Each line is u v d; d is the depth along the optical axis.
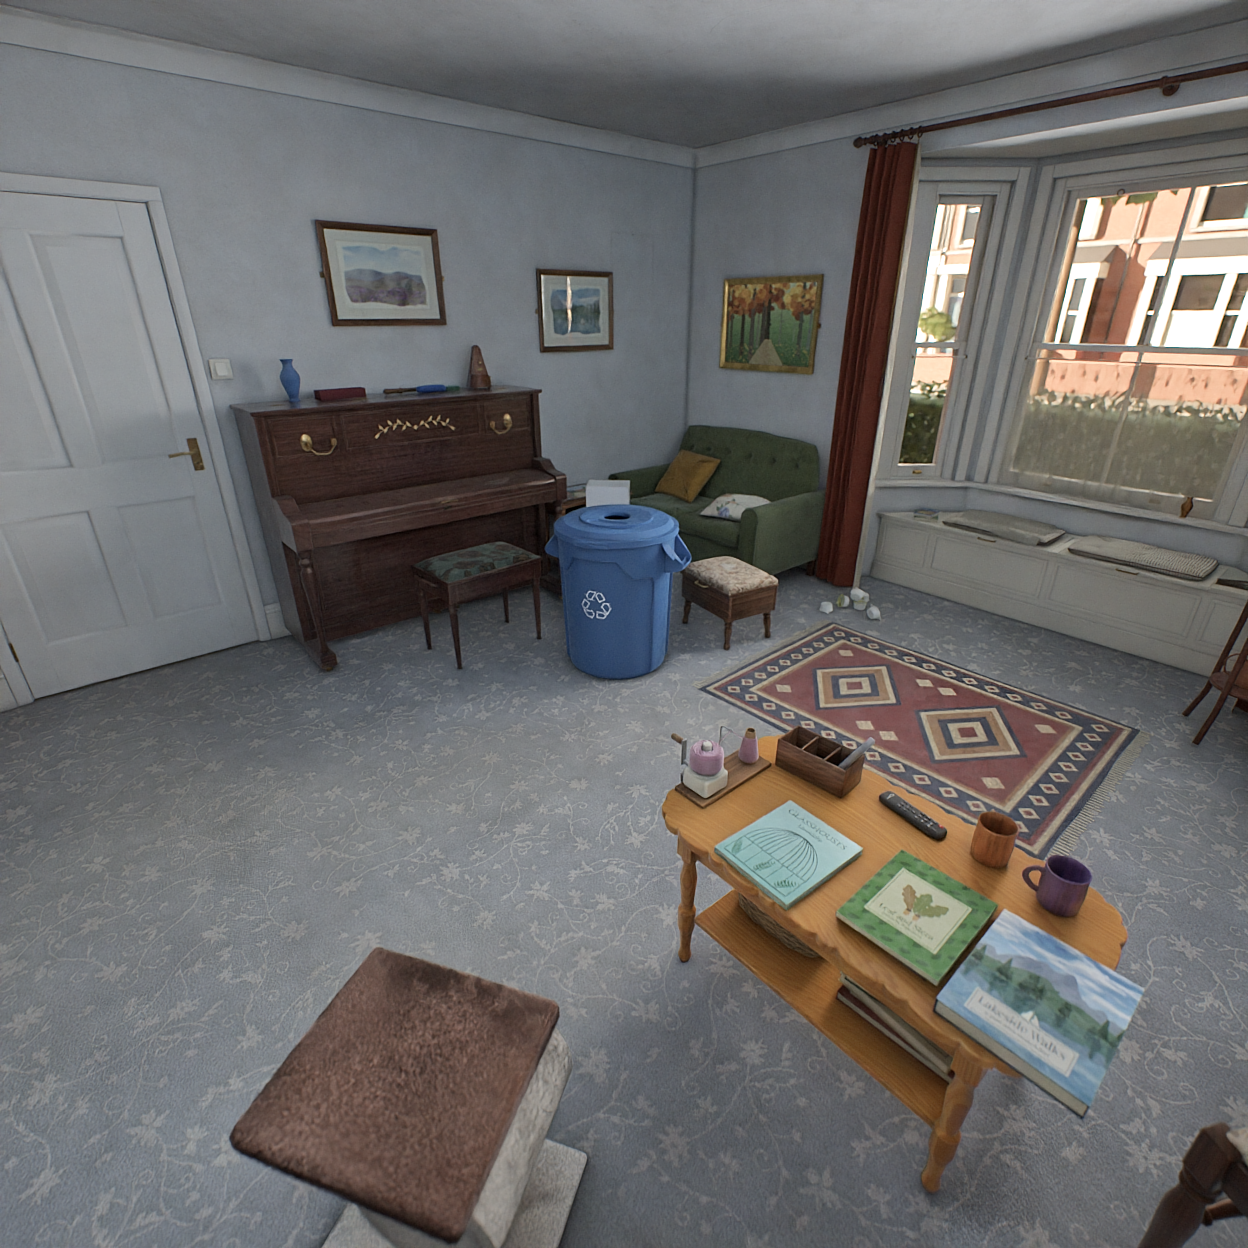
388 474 3.444
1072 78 2.893
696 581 3.578
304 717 2.954
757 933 1.721
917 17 2.429
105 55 2.568
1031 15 2.413
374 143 3.245
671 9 2.364
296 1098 1.043
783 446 4.344
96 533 3.036
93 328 2.808
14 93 2.459
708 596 3.561
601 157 4.029
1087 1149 1.425
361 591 3.562
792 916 1.361
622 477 4.738
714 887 2.077
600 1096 1.522
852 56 2.796
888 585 4.387
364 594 3.578
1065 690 3.162
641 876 2.118
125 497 3.060
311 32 2.555
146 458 3.069
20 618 2.955
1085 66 2.833
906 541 4.281
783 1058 1.600
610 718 2.945
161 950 1.872
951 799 2.445
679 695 3.122
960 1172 1.387
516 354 4.082
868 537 4.432
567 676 3.287
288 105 2.985
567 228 4.033
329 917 1.974
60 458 2.876
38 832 2.299
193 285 2.972
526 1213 1.304
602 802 2.439
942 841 1.554
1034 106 2.940
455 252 3.655
